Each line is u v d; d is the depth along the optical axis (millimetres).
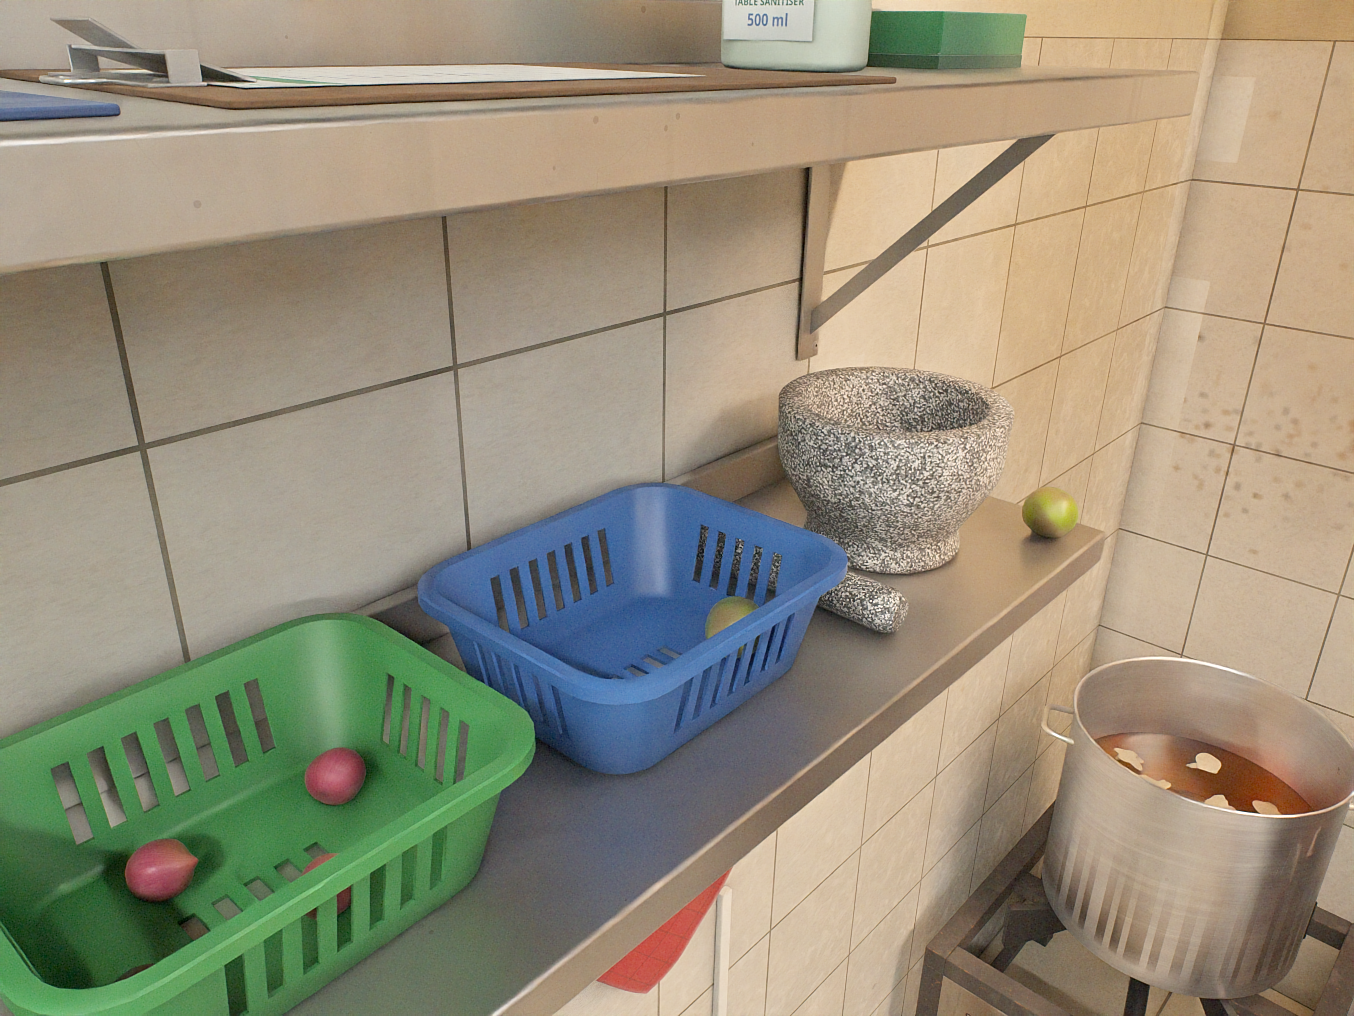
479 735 524
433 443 688
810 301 948
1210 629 1821
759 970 1295
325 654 587
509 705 514
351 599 675
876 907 1529
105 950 471
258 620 629
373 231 611
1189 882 1349
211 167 259
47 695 549
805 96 423
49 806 494
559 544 710
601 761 580
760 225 874
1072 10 1175
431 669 544
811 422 769
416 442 677
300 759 588
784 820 596
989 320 1246
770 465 961
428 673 546
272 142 268
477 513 734
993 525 897
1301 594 1703
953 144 519
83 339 512
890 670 691
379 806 560
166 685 529
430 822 441
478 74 451
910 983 1747
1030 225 1254
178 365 550
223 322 561
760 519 713
